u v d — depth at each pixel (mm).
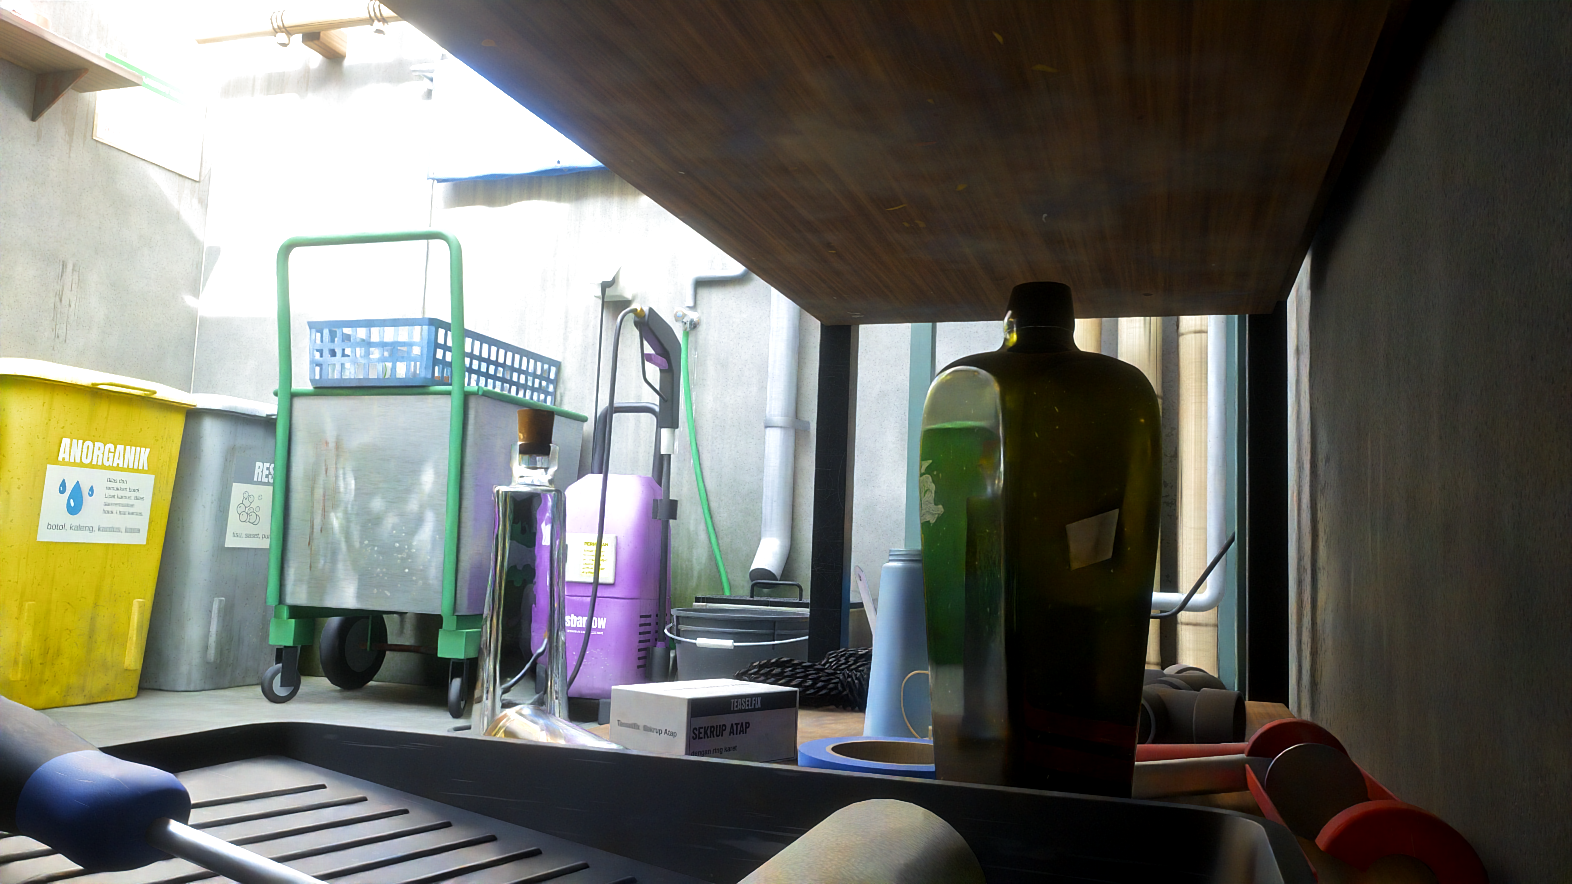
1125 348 2122
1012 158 819
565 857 352
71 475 2172
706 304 2632
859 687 1008
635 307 2163
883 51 656
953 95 714
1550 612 463
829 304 1306
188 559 2475
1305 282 1323
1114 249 1039
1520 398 504
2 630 2064
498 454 2313
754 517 2540
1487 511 556
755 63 679
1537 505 480
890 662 798
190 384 3063
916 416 2065
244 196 3083
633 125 785
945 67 674
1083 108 726
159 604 2492
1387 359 816
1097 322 2160
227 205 3098
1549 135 467
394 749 397
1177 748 663
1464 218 603
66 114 2716
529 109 763
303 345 2969
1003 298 1243
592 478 2378
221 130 3133
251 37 2962
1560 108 454
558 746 380
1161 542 2273
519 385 2561
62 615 2172
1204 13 597
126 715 2121
